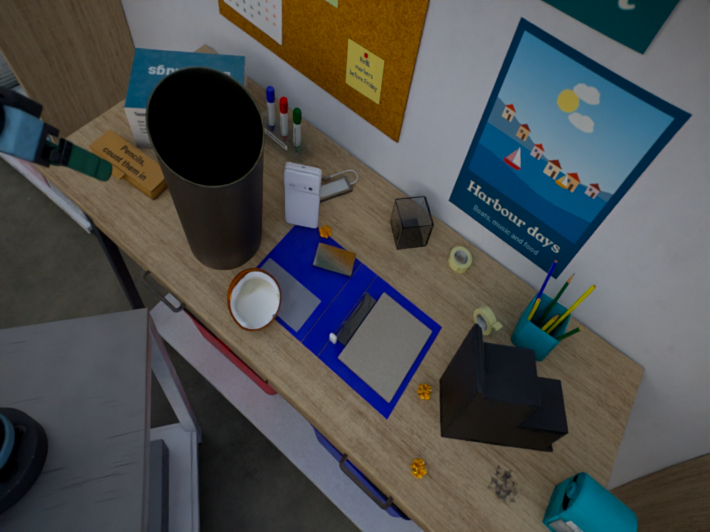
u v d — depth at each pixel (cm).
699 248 87.2
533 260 111.9
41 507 89.6
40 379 99.7
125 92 176.1
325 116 128.4
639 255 94.8
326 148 129.3
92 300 197.0
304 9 110.7
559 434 88.9
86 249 207.5
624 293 102.0
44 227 209.9
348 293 108.7
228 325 101.5
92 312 194.6
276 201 118.7
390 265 114.1
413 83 104.3
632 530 79.7
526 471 95.3
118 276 147.7
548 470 96.0
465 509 90.4
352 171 126.7
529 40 83.9
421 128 110.1
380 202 122.9
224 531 164.1
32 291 195.7
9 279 197.0
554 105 87.7
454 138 105.9
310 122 133.8
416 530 151.2
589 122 85.7
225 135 103.4
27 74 146.7
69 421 96.6
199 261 107.5
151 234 109.6
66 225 211.7
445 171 113.0
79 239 209.3
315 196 107.2
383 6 97.2
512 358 82.4
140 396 100.4
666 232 89.0
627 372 108.8
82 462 93.5
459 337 107.3
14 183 218.3
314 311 105.4
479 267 117.2
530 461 96.3
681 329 98.9
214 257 102.4
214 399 184.3
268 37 123.6
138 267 206.6
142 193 114.6
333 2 104.3
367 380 99.0
